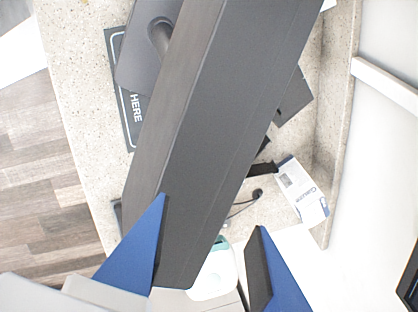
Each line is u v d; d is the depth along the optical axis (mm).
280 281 98
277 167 627
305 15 161
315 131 640
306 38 167
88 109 507
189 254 220
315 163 664
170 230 205
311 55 561
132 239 90
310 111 619
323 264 738
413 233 421
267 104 181
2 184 1472
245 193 676
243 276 1691
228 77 167
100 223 620
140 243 90
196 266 227
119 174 579
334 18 495
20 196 1532
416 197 407
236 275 497
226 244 486
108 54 472
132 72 458
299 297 95
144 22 426
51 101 1356
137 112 530
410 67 377
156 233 96
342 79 512
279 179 628
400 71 398
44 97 1338
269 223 740
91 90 493
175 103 186
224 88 169
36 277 1814
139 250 87
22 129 1376
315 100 610
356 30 458
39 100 1338
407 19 362
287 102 488
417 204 406
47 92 1332
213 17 157
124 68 454
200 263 227
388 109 439
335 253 672
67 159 1509
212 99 171
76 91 487
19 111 1333
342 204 616
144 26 428
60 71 465
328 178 620
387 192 472
